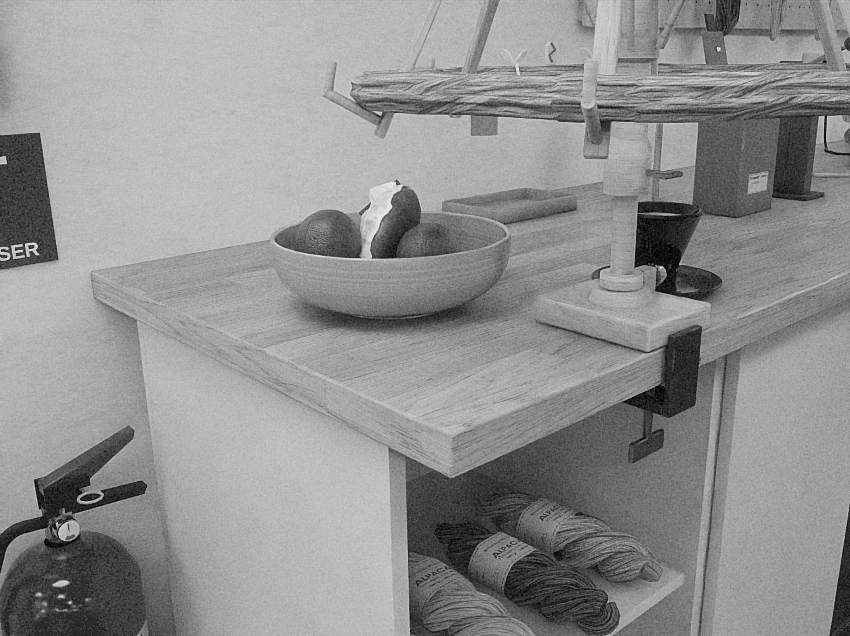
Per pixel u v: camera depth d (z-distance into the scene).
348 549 0.766
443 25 1.344
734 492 1.085
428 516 1.263
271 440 0.831
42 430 1.056
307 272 0.789
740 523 1.118
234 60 1.121
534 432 0.652
